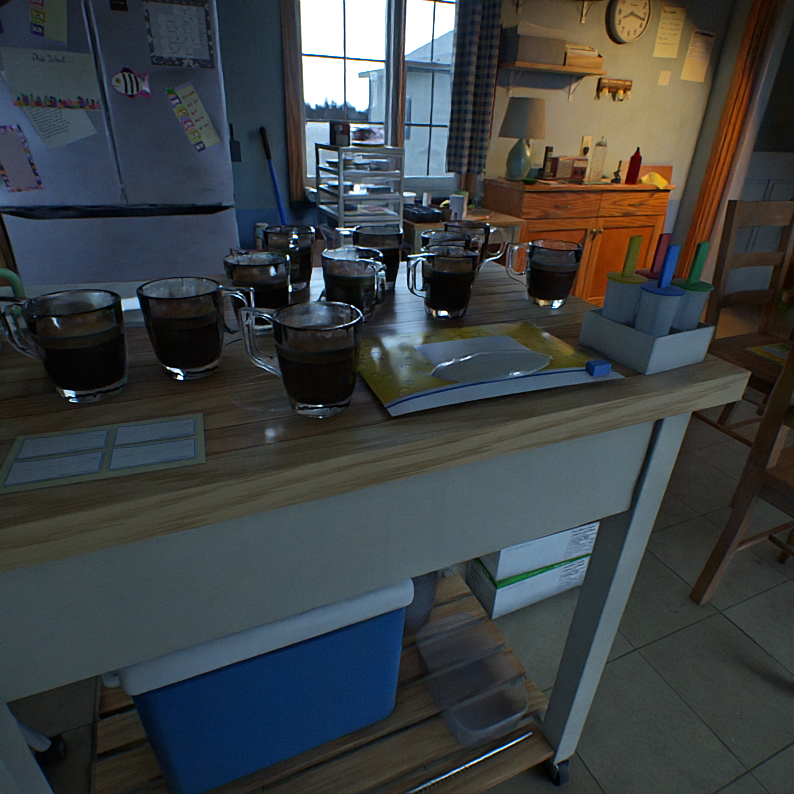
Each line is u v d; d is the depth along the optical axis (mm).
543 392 545
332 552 522
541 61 2843
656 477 686
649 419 573
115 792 888
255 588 503
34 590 411
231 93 2474
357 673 902
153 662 716
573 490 638
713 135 3598
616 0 2995
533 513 627
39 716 1109
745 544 1400
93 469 397
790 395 1134
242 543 473
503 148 3149
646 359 586
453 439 468
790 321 3704
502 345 604
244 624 518
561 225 3051
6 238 1898
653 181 3206
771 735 1129
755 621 1396
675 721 1151
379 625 863
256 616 520
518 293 863
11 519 348
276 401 506
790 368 1119
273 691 833
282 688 839
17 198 1786
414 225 2554
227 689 787
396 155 2413
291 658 813
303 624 789
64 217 1902
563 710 930
